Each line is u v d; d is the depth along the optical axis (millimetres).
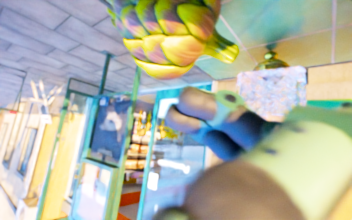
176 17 113
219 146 75
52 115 5072
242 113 63
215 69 348
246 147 62
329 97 1428
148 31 124
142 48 134
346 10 176
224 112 66
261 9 188
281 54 267
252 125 60
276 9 185
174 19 114
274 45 247
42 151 4936
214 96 68
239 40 246
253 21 207
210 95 68
